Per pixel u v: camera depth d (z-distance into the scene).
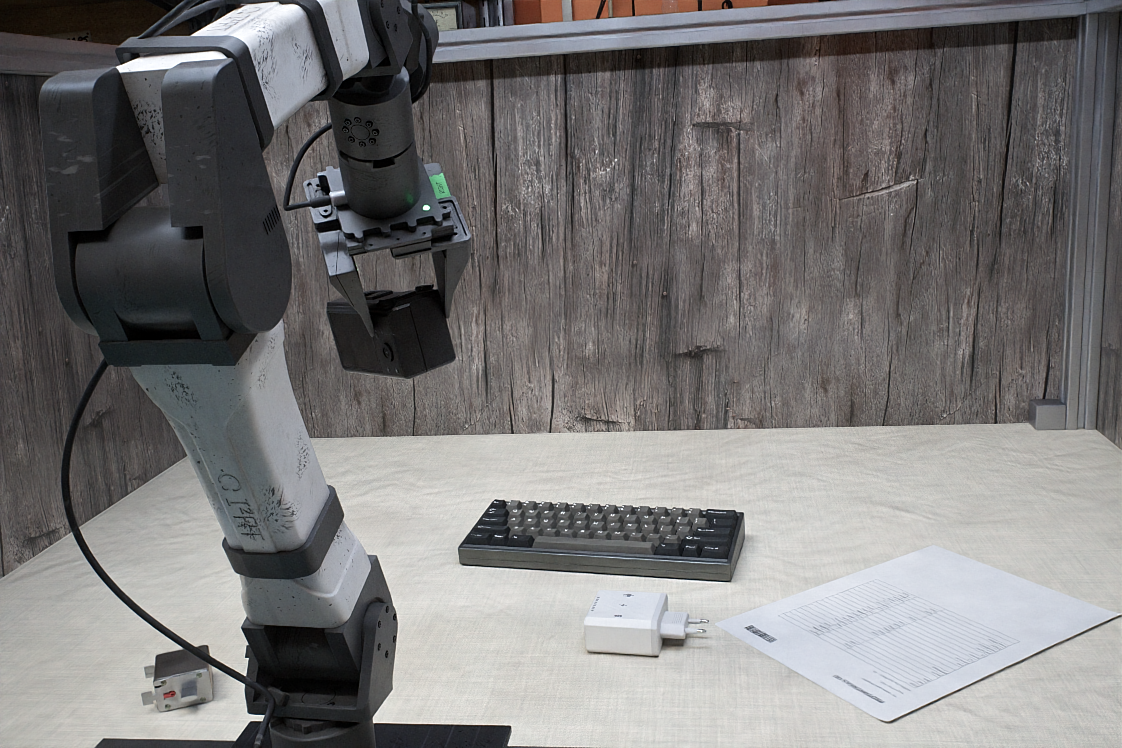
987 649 0.911
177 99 0.472
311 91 0.605
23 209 1.258
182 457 1.614
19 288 1.246
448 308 0.853
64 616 1.092
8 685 0.957
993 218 1.472
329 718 0.639
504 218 1.560
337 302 0.901
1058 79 1.420
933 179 1.470
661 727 0.826
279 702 0.636
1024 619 0.960
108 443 1.419
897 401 1.548
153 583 1.160
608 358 1.589
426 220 0.793
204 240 0.477
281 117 0.571
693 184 1.513
